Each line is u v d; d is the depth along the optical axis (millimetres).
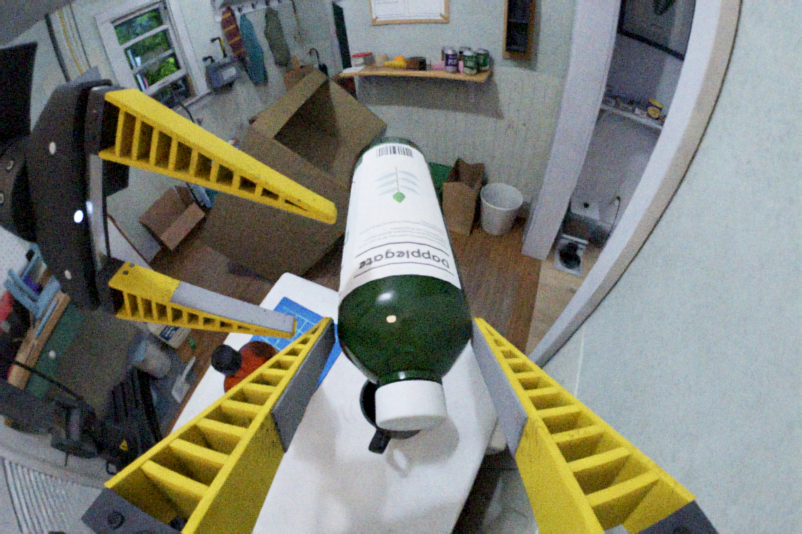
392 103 1633
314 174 1062
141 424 339
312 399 428
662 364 140
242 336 507
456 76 1148
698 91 100
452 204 1683
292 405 83
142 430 332
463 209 1675
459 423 390
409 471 351
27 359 380
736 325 77
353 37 1343
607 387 212
